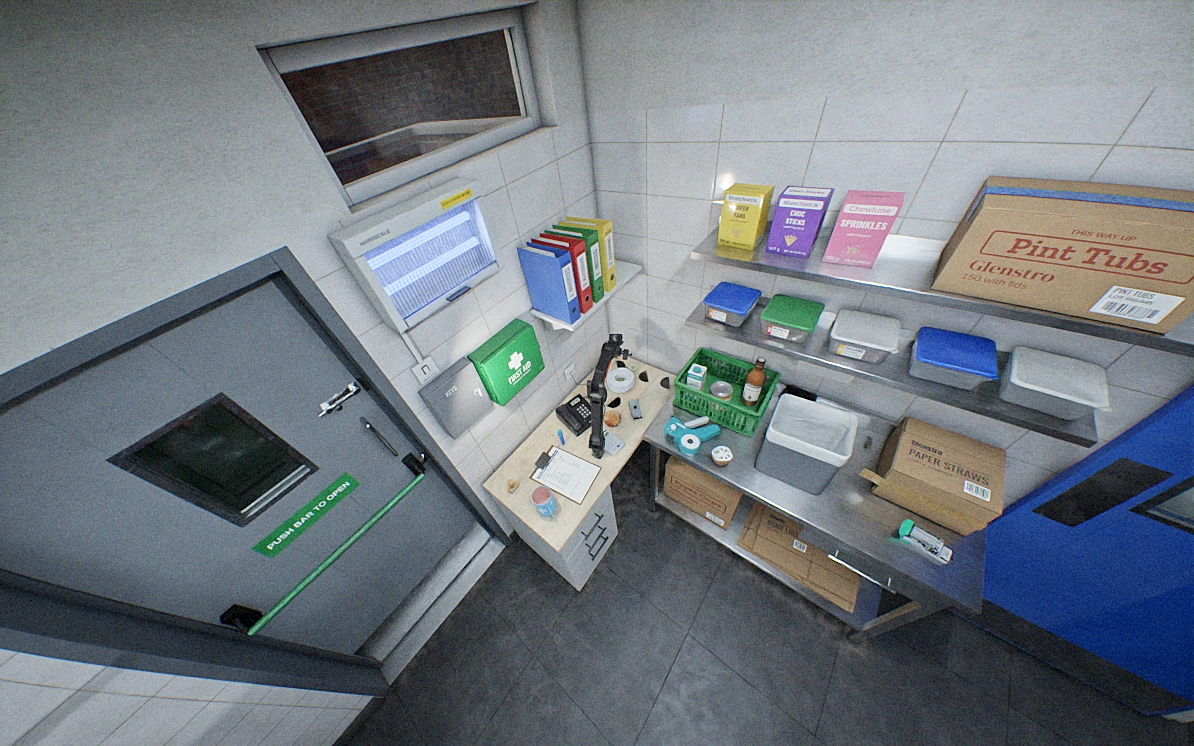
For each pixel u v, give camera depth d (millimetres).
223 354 965
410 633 2039
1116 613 1204
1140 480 950
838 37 916
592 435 1744
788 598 1864
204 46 671
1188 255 640
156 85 645
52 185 597
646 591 1995
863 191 999
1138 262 687
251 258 834
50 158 586
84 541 881
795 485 1392
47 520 819
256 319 994
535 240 1461
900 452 1252
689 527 2202
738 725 1567
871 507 1302
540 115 1411
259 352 1026
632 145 1446
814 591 1705
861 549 1214
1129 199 711
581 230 1465
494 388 1488
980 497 1107
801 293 1378
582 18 1275
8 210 572
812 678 1634
